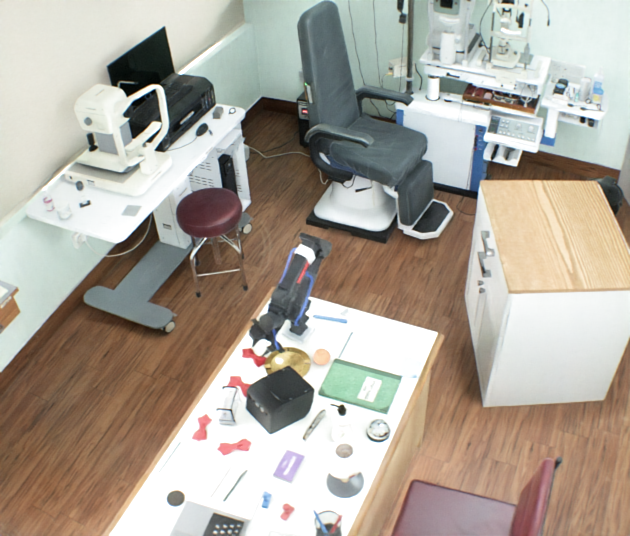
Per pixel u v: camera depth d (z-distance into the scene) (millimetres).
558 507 2789
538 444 3046
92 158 3283
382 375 2445
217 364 3515
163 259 3983
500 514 2279
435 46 3988
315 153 3957
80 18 3365
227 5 4679
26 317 3486
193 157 3460
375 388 2403
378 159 3879
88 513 2872
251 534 2016
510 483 2905
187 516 2051
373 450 2230
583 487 2850
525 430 3111
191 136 3617
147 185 3239
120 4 3630
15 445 3150
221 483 2158
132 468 3055
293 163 4850
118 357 3573
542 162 4695
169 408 3314
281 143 5057
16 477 3010
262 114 5400
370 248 4133
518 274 2769
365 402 2360
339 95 3988
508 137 4006
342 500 2095
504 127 4035
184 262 4118
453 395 3295
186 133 3645
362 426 2305
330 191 4456
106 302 3735
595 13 3849
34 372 3507
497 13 4146
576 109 3900
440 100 4224
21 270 3371
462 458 3024
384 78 4829
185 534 2003
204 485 2145
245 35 4901
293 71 5113
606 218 3019
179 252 4022
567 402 3208
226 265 4080
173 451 2246
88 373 3495
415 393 2397
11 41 2965
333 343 2591
